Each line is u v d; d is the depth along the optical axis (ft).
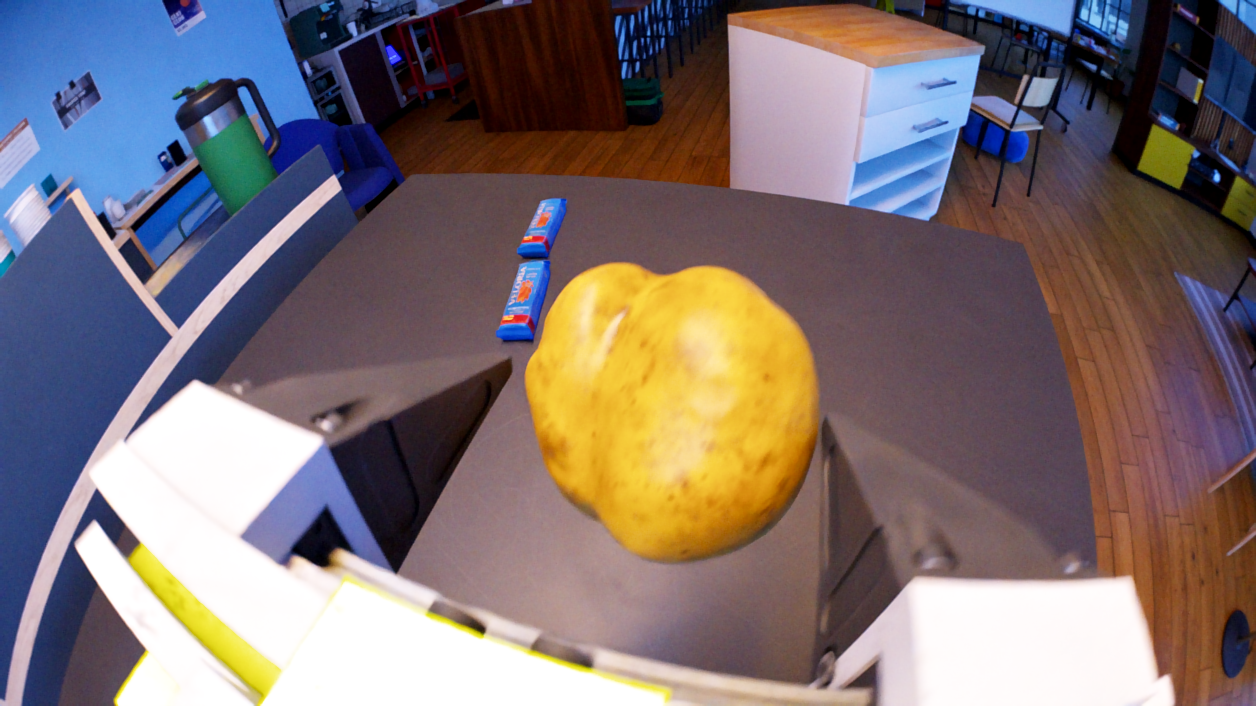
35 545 1.008
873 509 0.211
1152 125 5.966
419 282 1.967
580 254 1.931
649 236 1.953
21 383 1.033
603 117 9.406
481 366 0.371
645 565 1.097
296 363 1.745
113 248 1.538
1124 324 4.555
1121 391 3.931
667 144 8.873
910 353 1.394
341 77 10.355
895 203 5.269
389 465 0.263
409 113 13.167
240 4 5.842
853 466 0.261
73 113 3.464
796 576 1.021
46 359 1.194
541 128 10.081
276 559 0.172
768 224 1.918
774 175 5.512
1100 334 4.550
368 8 10.417
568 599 1.060
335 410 0.253
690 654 0.938
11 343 0.961
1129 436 3.536
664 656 0.943
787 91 4.573
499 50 8.804
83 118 3.700
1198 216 6.013
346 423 0.238
